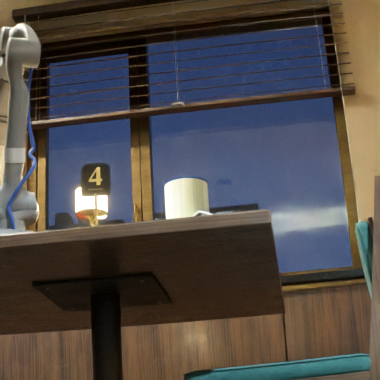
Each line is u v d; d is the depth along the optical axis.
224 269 2.044
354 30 3.412
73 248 1.821
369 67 3.347
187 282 2.142
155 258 1.924
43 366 3.117
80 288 2.115
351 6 3.451
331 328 3.013
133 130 3.468
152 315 2.486
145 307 2.383
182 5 3.566
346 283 3.056
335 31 3.422
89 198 2.197
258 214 1.739
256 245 1.870
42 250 1.824
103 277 2.057
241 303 2.399
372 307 1.860
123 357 3.087
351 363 1.816
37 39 1.905
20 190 1.929
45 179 3.452
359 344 2.979
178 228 1.753
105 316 2.141
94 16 3.611
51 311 2.379
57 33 3.610
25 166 3.456
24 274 1.999
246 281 2.165
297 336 3.021
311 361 1.843
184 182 2.420
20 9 3.608
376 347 1.829
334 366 1.825
